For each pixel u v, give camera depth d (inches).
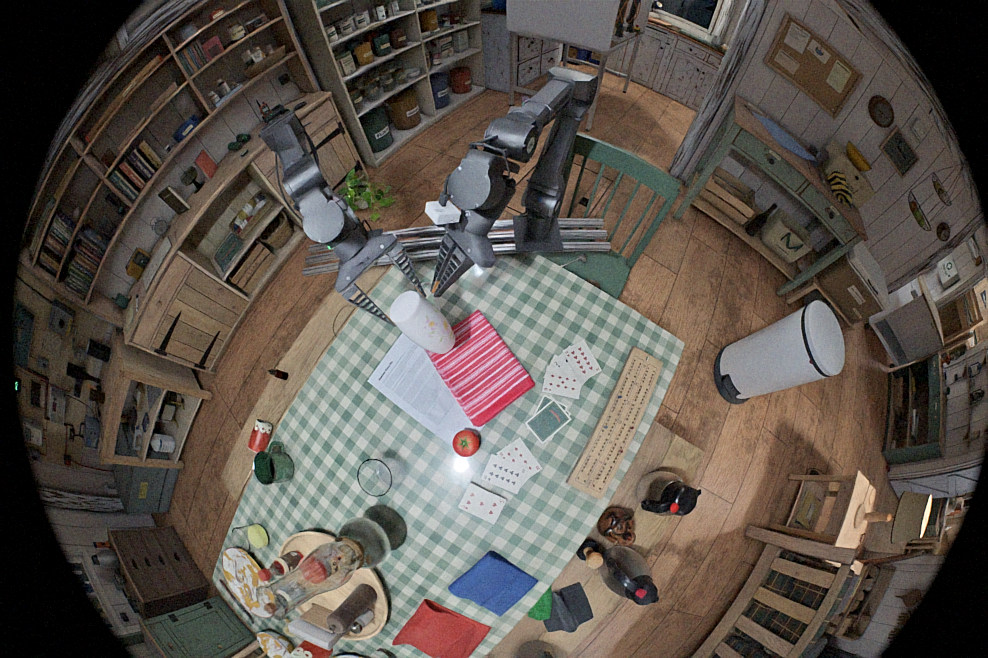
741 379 48.01
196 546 37.44
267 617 15.25
